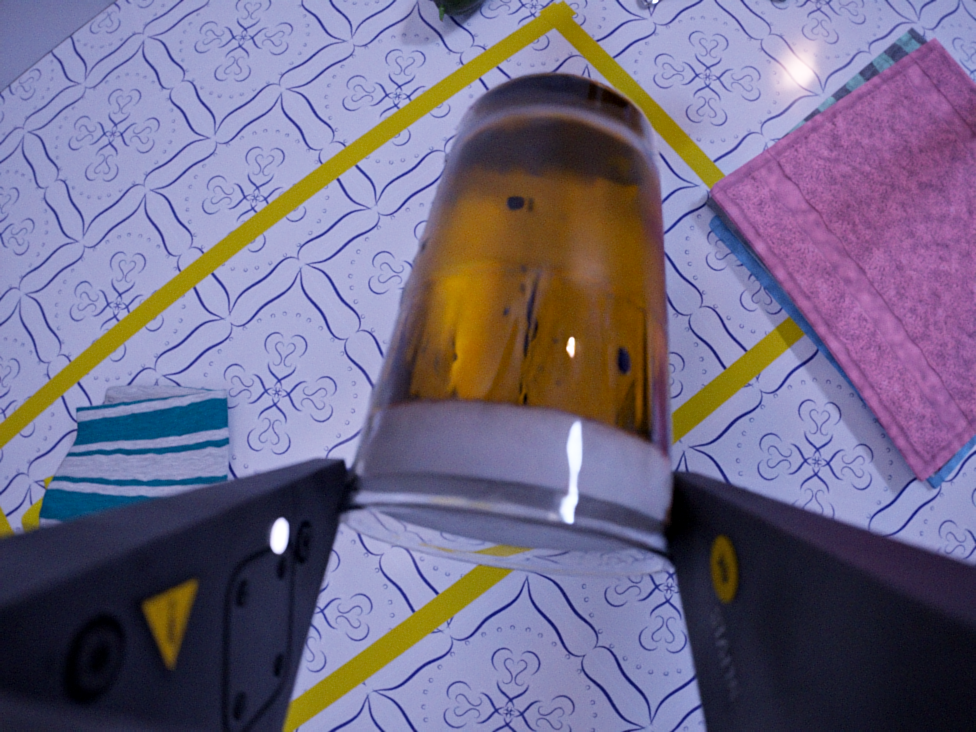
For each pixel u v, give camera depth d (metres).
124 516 0.061
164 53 0.416
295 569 0.093
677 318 0.370
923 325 0.348
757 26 0.402
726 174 0.384
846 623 0.053
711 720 0.085
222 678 0.067
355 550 0.354
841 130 0.371
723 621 0.085
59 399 0.375
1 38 0.383
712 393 0.362
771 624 0.069
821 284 0.354
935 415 0.339
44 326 0.384
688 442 0.358
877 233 0.358
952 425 0.337
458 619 0.346
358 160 0.394
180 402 0.355
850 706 0.050
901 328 0.348
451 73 0.403
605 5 0.408
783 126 0.389
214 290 0.383
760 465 0.354
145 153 0.402
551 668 0.339
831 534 0.065
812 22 0.402
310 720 0.338
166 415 0.355
